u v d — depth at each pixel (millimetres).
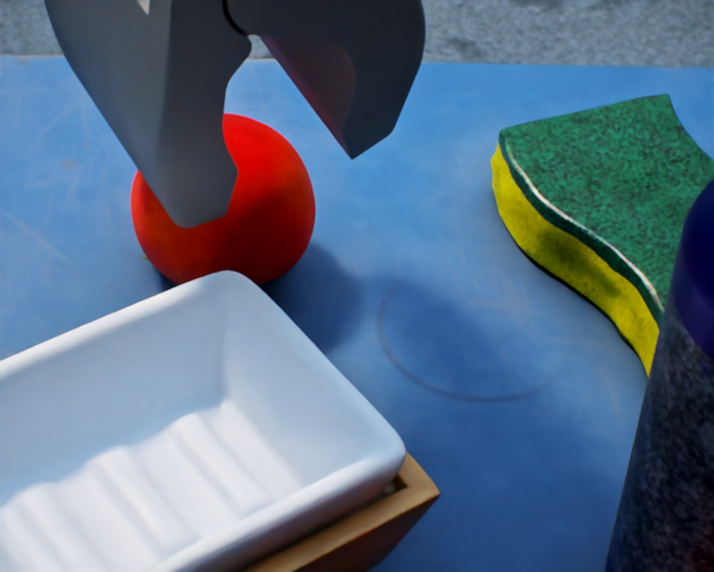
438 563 544
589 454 577
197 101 502
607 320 619
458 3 2031
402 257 635
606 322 618
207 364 552
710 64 1979
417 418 583
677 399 459
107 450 535
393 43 528
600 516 560
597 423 586
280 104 689
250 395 545
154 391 544
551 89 705
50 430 530
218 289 549
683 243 448
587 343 611
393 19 520
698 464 460
